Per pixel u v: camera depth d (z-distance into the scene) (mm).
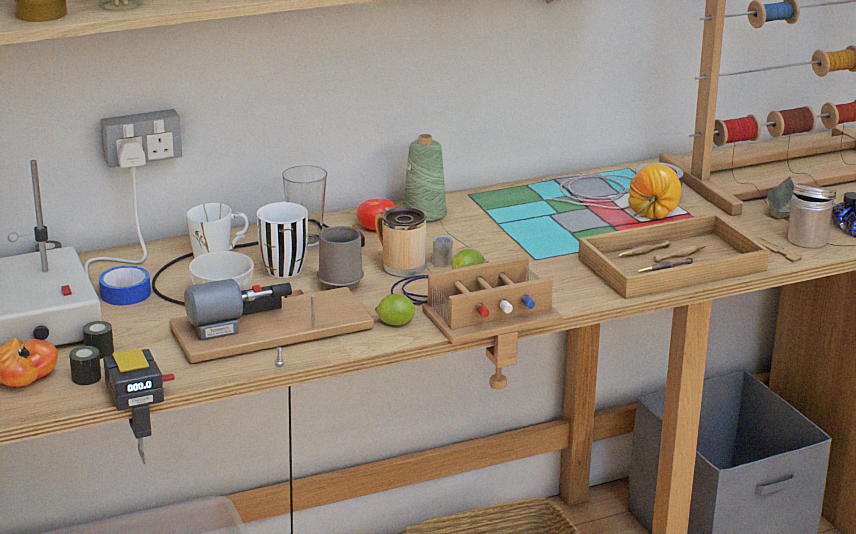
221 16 2668
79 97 2877
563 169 3386
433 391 3498
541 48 3235
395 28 3080
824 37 3524
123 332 2716
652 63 3363
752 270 2940
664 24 3333
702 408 3677
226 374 2588
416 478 3517
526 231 3110
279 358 2609
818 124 3625
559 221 3155
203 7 2658
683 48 3379
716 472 3306
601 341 3635
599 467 3780
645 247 3005
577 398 3589
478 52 3178
